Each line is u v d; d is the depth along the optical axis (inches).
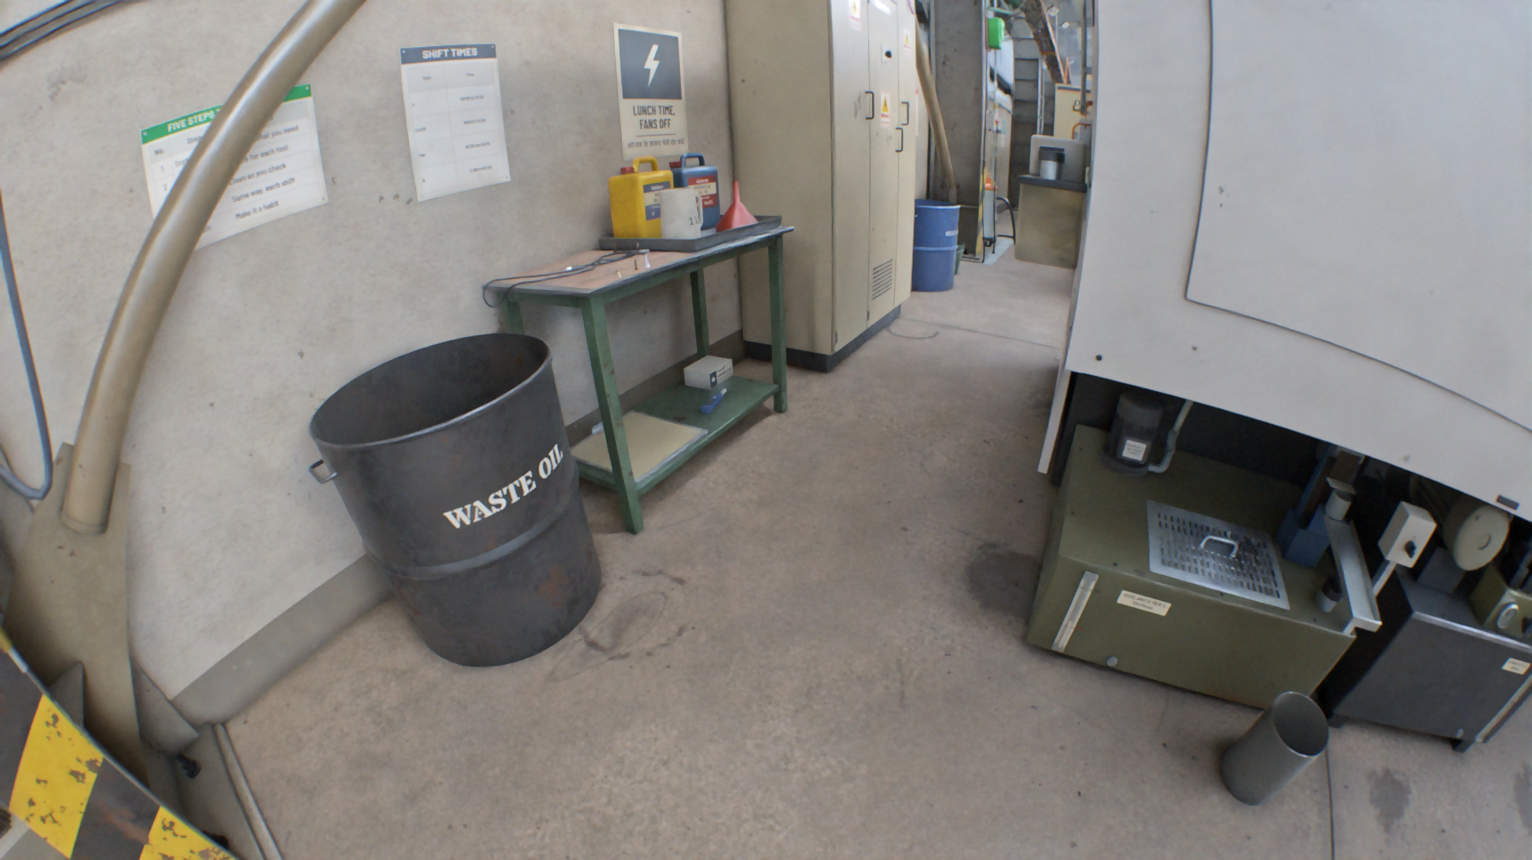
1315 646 27.55
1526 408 10.50
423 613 40.71
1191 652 34.62
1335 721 28.38
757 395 79.41
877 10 75.87
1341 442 21.03
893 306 116.02
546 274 52.54
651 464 63.82
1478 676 16.65
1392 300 15.91
